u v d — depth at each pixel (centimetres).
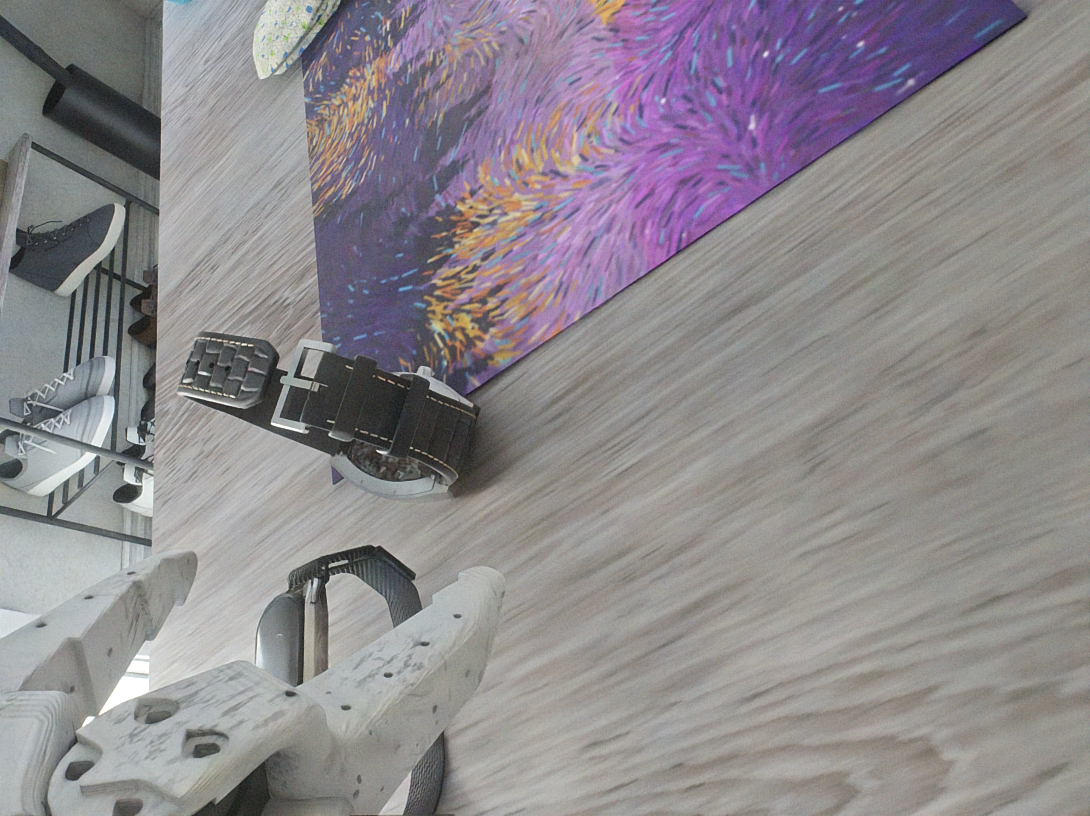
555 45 30.1
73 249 195.5
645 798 18.2
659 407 21.7
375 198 34.1
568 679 20.5
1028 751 14.3
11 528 164.3
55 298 206.1
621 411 22.4
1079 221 16.9
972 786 14.6
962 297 17.8
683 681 18.6
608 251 24.7
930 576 16.2
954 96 19.6
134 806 9.4
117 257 231.8
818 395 19.0
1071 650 14.4
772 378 19.9
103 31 291.7
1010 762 14.4
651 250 23.6
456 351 27.4
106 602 15.3
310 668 19.3
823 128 21.4
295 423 19.5
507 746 20.9
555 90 29.1
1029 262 17.2
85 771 9.9
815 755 16.4
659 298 23.0
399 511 26.6
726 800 17.1
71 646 14.2
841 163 20.9
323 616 20.2
